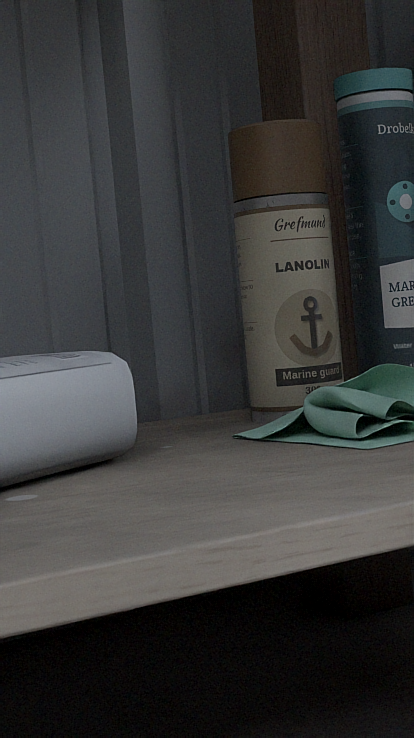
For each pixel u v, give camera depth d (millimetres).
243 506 435
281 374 723
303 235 718
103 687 798
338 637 866
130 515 437
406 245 764
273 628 905
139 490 499
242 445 628
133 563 362
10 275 938
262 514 414
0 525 441
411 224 766
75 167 965
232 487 483
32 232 947
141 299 1004
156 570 366
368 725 682
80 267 967
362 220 768
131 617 978
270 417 730
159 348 1003
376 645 837
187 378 1017
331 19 898
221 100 1035
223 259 1034
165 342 1006
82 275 968
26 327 945
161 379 1004
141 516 433
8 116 936
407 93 766
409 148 765
